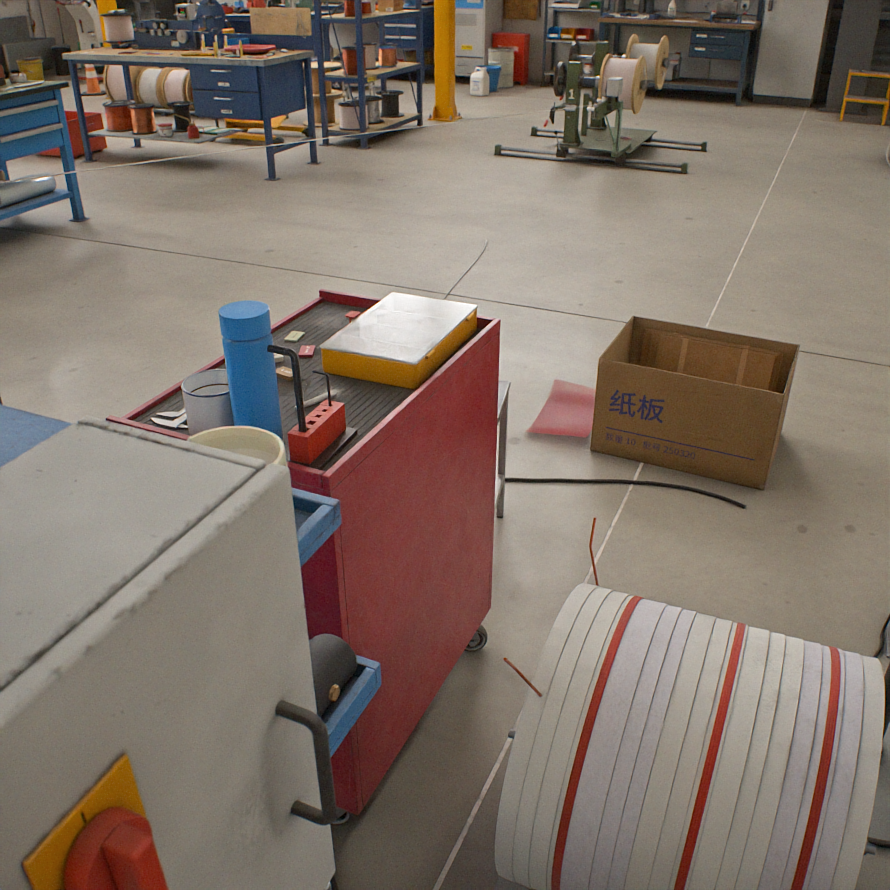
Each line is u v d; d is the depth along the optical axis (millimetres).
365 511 1289
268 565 604
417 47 7491
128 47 6465
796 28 8728
